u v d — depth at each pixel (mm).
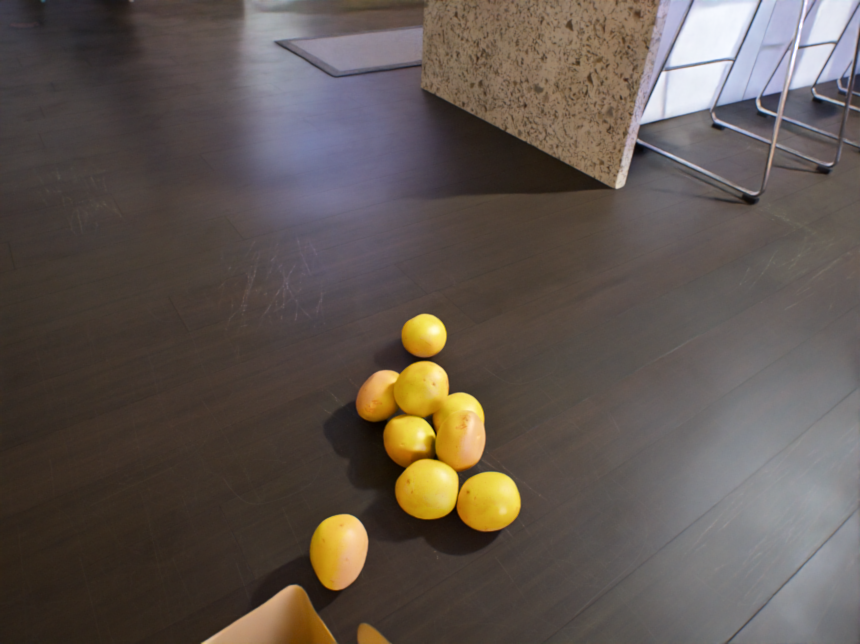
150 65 2290
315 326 1107
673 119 2133
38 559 723
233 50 2504
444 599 719
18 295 1128
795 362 1106
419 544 775
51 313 1092
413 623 694
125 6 3069
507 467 880
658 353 1104
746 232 1495
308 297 1175
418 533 787
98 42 2513
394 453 835
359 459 876
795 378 1071
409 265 1284
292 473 849
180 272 1217
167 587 708
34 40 2498
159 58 2367
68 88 2045
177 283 1187
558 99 1699
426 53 2135
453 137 1864
